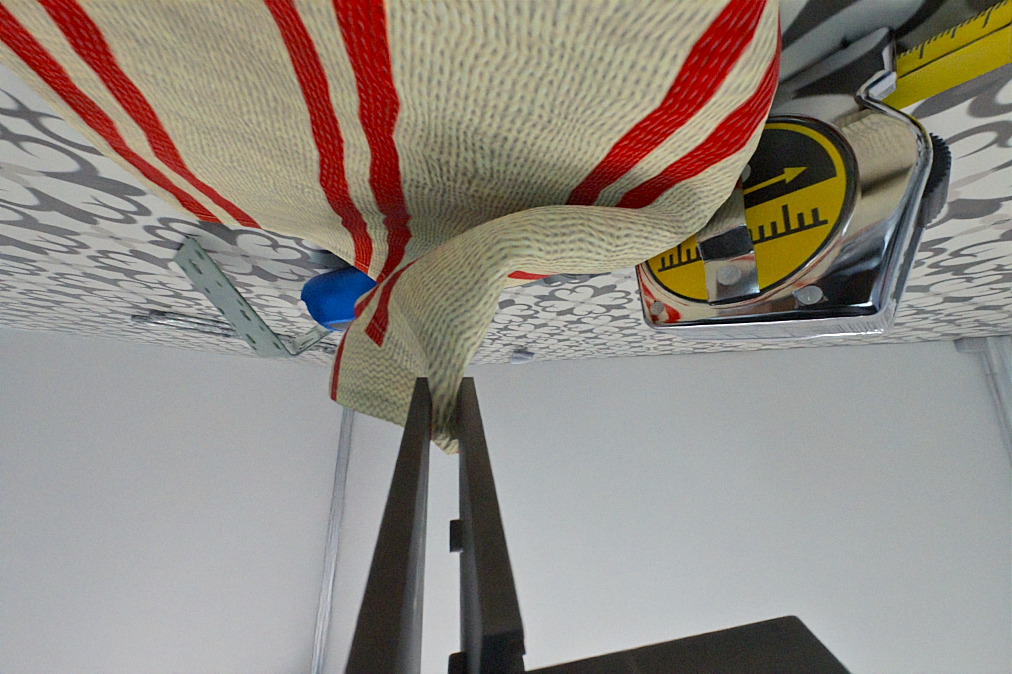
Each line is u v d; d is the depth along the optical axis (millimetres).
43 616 464
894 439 455
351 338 141
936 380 449
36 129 122
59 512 482
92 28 84
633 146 79
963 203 157
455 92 71
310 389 832
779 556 481
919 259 215
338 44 68
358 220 139
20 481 456
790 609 465
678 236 97
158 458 579
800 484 487
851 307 80
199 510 623
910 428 450
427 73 68
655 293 120
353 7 59
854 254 81
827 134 88
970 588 402
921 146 75
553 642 587
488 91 68
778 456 504
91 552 506
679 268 114
